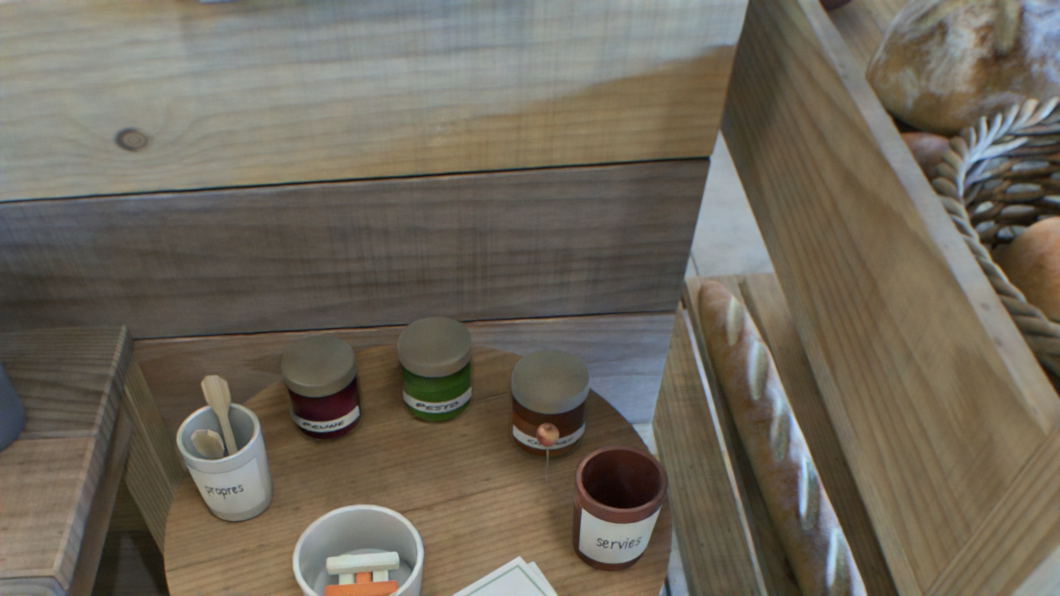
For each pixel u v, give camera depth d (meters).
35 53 0.571
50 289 0.724
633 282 0.720
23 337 0.747
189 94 0.593
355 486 0.663
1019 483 0.370
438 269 0.709
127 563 1.051
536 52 0.572
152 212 0.666
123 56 0.573
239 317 0.749
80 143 0.621
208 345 0.774
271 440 0.697
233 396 0.825
